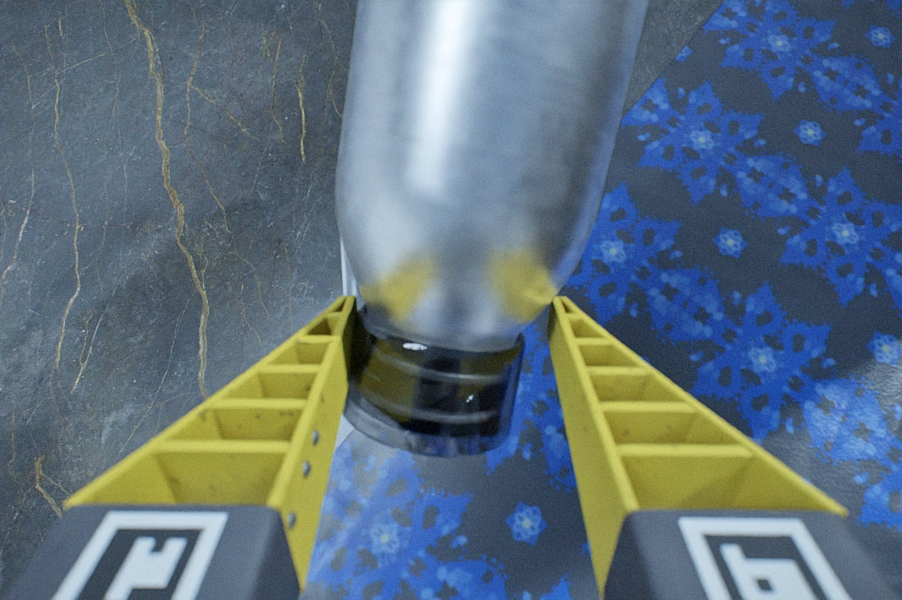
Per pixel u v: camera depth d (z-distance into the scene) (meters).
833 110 0.462
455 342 0.128
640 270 0.414
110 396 0.376
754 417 0.382
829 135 0.454
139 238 0.413
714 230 0.425
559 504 0.362
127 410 0.374
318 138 0.442
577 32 0.102
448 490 0.363
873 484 0.370
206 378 0.382
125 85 0.454
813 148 0.450
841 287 0.413
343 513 0.358
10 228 0.413
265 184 0.428
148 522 0.081
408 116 0.107
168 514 0.082
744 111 0.460
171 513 0.083
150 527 0.080
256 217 0.420
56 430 0.369
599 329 0.132
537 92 0.103
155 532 0.080
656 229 0.424
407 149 0.108
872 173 0.444
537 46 0.101
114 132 0.440
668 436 0.109
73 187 0.425
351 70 0.121
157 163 0.432
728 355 0.395
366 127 0.114
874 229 0.428
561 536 0.356
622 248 0.419
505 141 0.105
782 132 0.454
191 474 0.099
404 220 0.111
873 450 0.377
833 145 0.451
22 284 0.400
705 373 0.391
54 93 0.451
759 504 0.096
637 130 0.452
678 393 0.109
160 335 0.390
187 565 0.075
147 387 0.379
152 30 0.472
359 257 0.124
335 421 0.124
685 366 0.392
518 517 0.359
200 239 0.413
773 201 0.434
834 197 0.436
